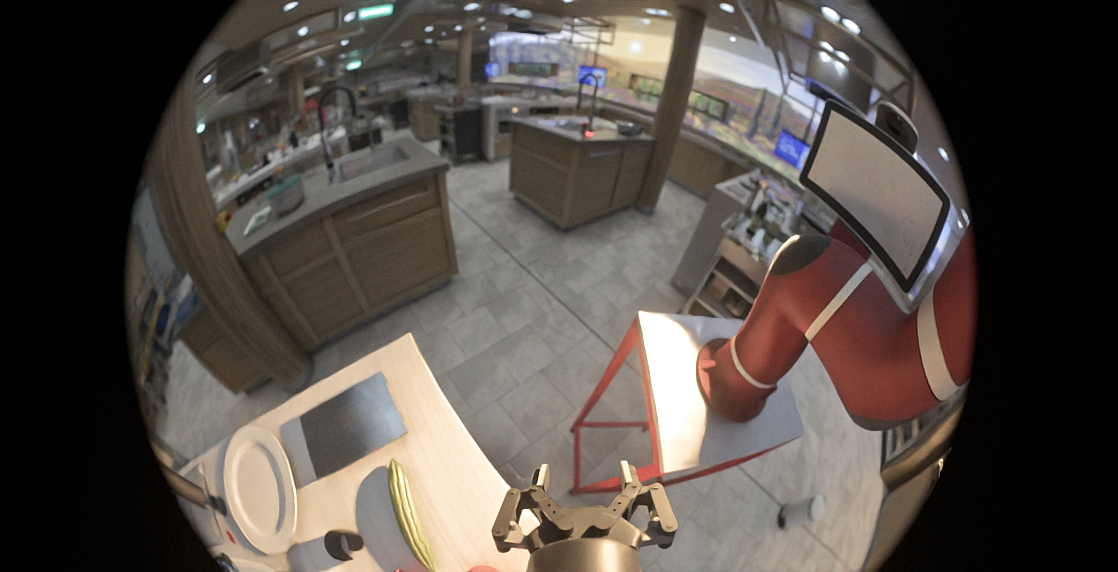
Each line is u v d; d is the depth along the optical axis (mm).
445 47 4501
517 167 2509
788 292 252
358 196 997
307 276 1011
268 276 807
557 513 156
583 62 4342
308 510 206
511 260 2117
